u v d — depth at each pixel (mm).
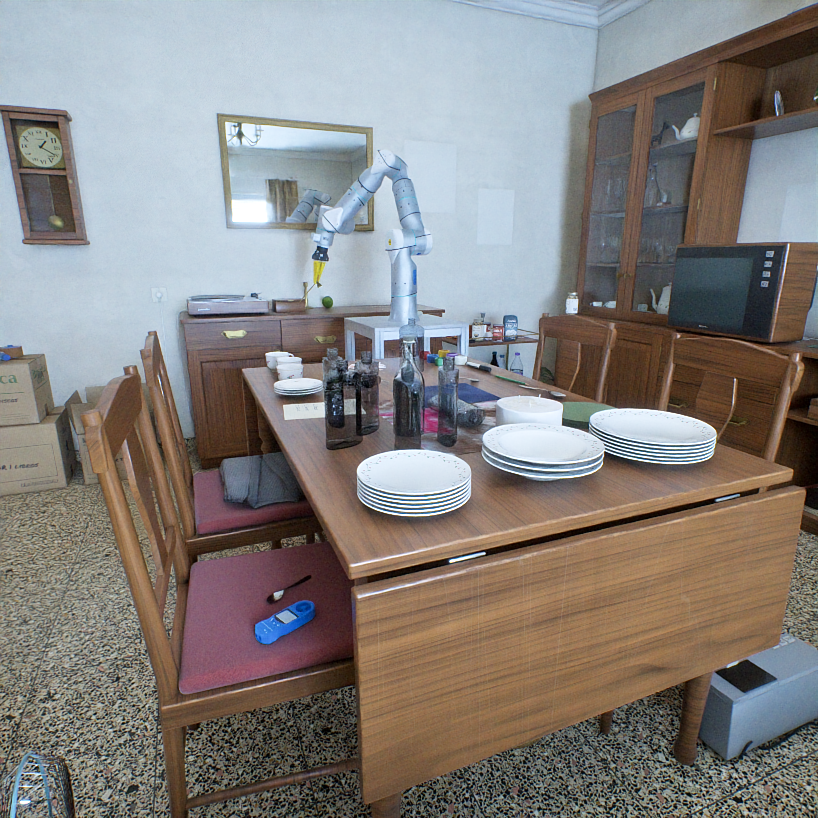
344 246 3425
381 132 3334
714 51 2586
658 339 2929
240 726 1382
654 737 1351
